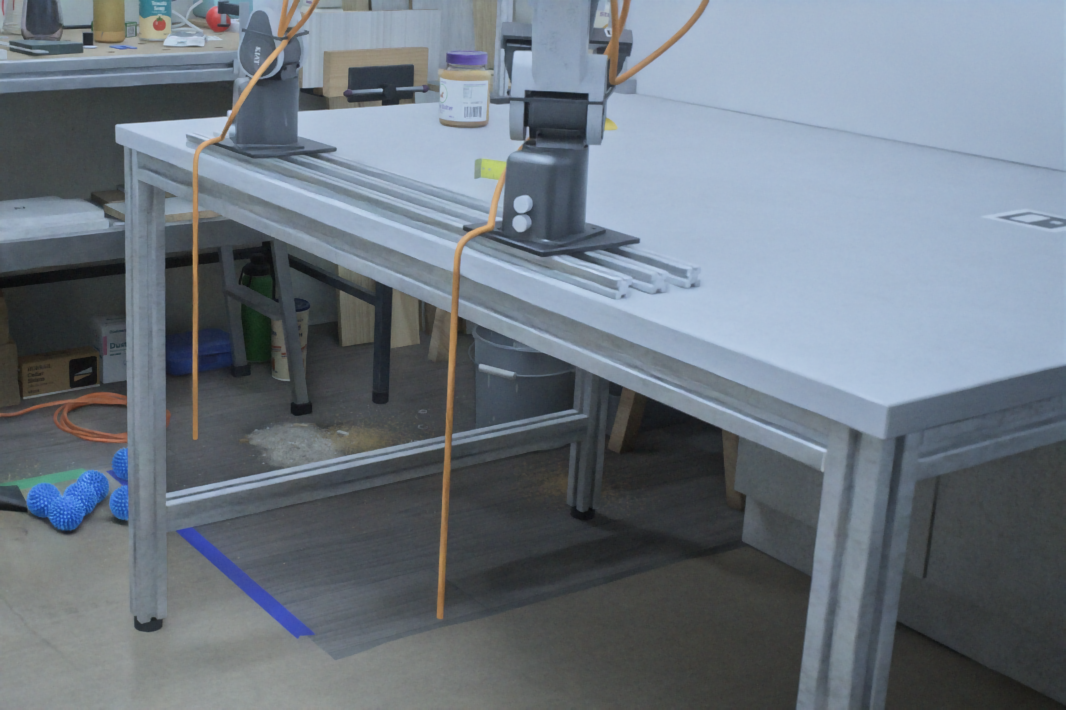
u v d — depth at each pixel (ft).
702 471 10.461
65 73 9.646
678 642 8.057
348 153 6.779
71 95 12.094
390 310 11.543
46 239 10.035
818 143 7.273
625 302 4.386
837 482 3.741
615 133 7.472
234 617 8.252
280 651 7.893
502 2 8.352
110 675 7.625
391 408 11.613
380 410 11.576
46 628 8.095
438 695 7.486
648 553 9.146
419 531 9.404
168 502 7.983
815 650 3.868
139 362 7.648
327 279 12.216
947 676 7.752
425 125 7.623
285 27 6.170
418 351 13.073
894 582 3.774
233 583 8.655
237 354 12.249
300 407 11.406
